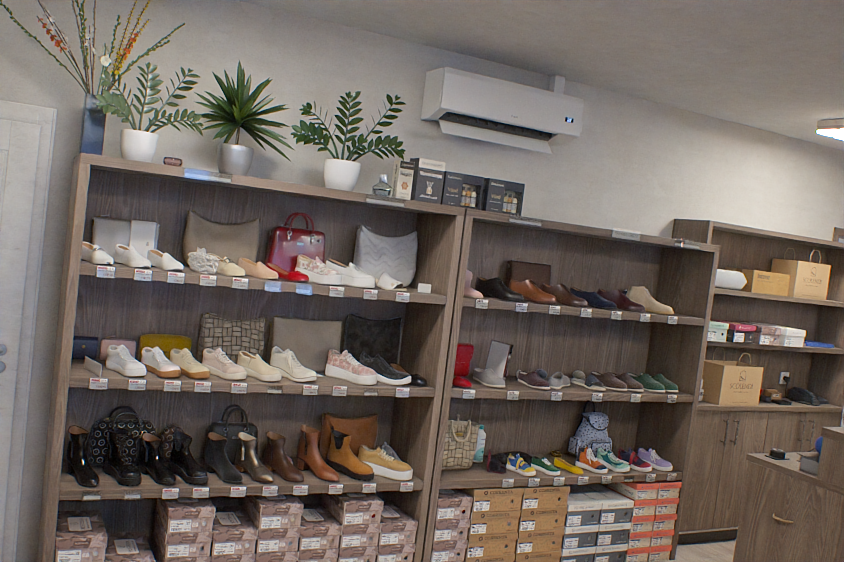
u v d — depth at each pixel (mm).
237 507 3848
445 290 3926
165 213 3702
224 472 3597
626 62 4060
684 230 5013
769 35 3297
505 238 4529
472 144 4410
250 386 3522
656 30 3442
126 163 3201
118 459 3435
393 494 4236
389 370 3918
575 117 4428
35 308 3512
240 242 3762
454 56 4309
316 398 4122
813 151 5627
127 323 3675
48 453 3387
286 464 3755
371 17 3808
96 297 3604
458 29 3835
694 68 4002
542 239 4640
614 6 3191
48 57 3446
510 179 4540
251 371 3662
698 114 5114
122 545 3507
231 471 3597
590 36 3669
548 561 4354
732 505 5173
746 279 5136
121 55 3331
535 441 4761
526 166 4579
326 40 3988
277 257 3835
